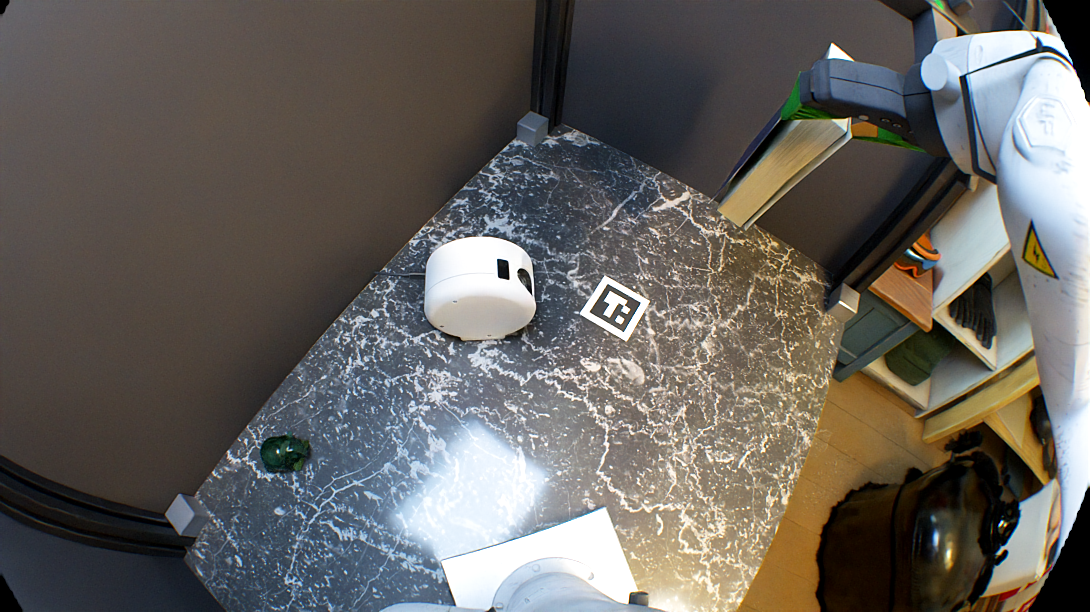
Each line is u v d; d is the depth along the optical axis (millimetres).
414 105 466
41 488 183
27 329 170
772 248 636
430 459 475
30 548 124
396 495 452
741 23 436
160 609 253
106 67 162
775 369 538
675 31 499
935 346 1052
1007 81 84
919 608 555
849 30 353
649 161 698
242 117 288
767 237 646
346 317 555
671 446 489
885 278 923
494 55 537
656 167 699
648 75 576
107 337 252
